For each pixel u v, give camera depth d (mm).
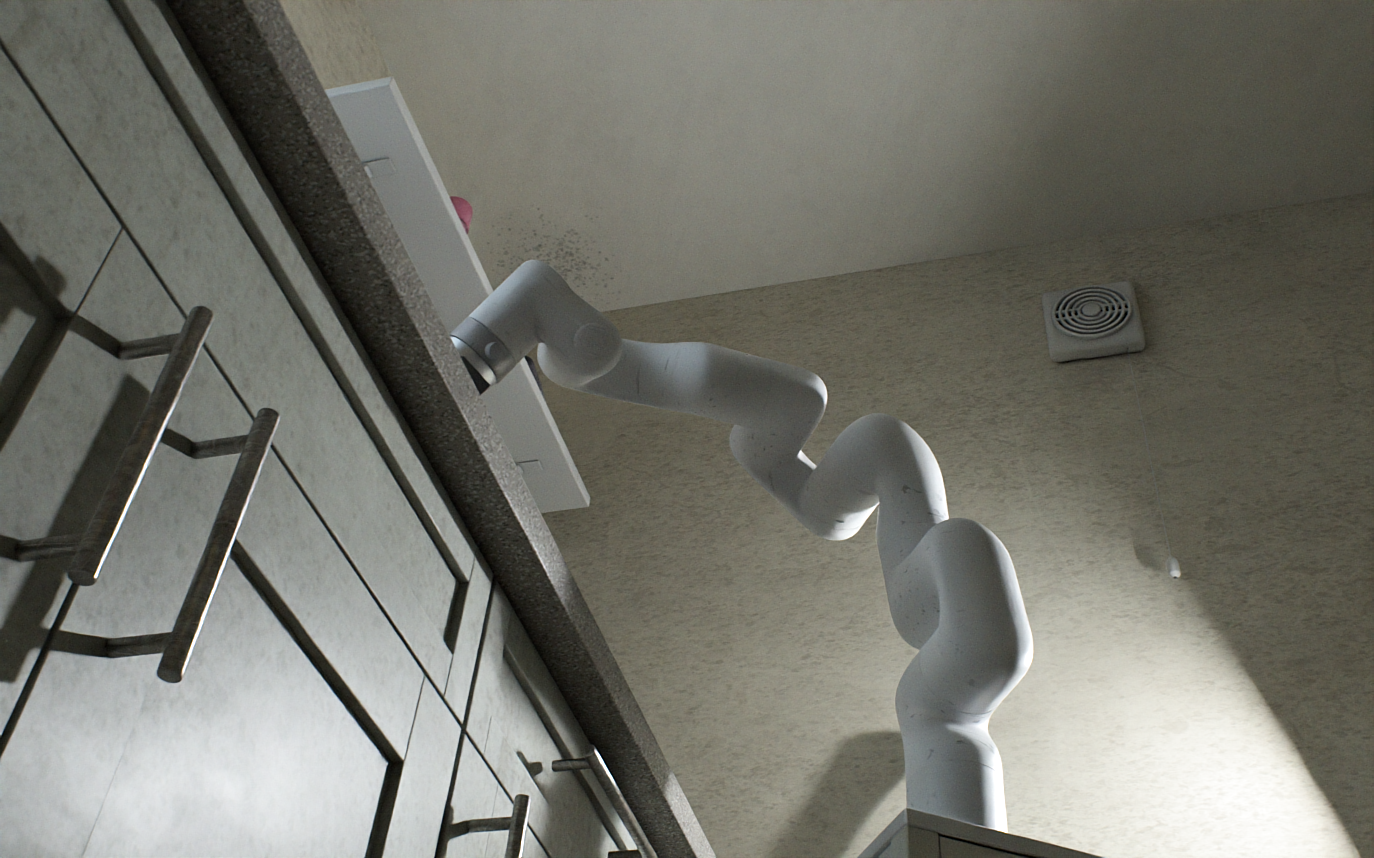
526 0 2441
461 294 2152
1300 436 2268
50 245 674
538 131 2630
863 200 2696
